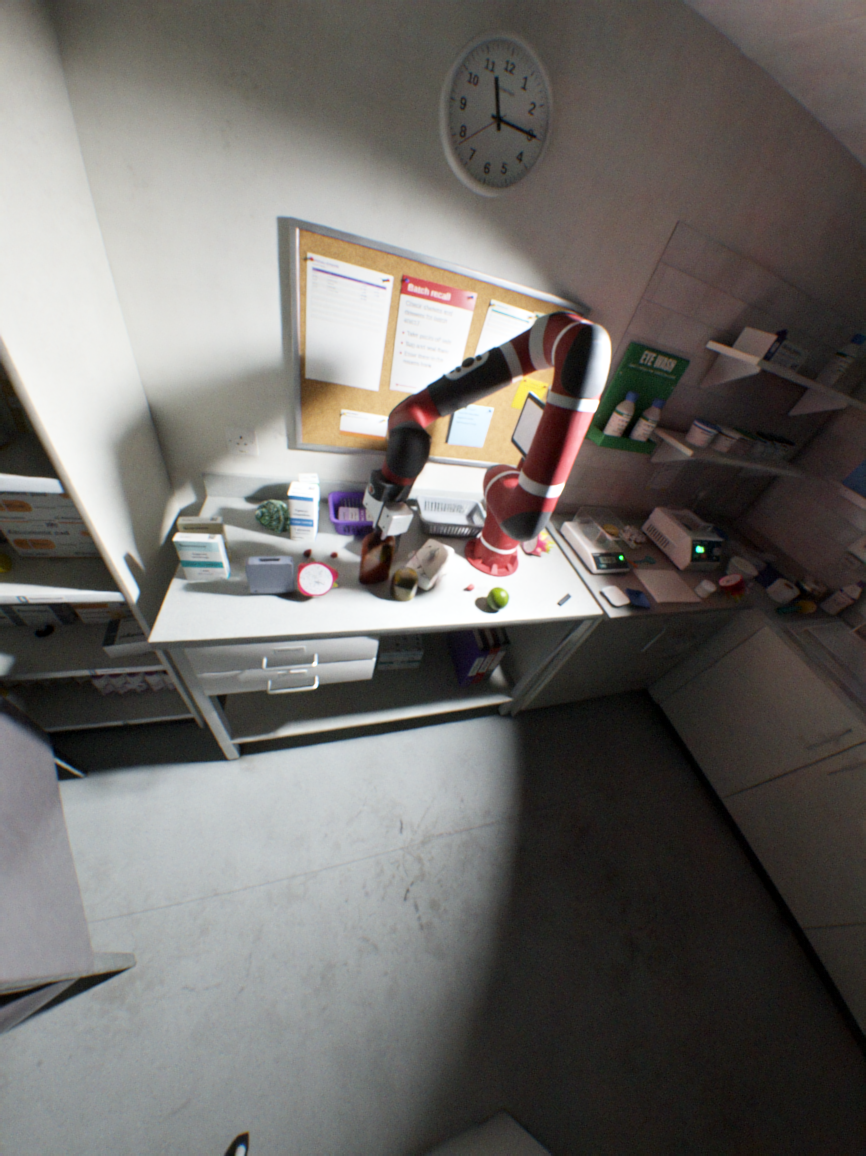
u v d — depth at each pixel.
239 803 1.280
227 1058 0.848
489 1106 0.882
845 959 1.130
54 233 0.566
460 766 1.571
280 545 1.069
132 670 1.076
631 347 1.151
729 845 1.566
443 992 1.041
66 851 0.849
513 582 1.204
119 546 0.819
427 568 1.072
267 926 1.061
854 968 1.102
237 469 1.136
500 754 1.652
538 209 0.853
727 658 1.609
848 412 1.587
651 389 1.285
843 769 1.169
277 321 0.890
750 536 2.011
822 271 1.127
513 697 1.667
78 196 0.615
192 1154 0.716
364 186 0.752
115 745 1.309
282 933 1.058
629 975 1.159
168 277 0.775
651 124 0.777
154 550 0.999
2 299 0.477
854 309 1.260
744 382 1.378
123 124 0.599
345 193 0.753
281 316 0.884
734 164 0.864
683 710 1.811
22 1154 0.642
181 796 1.250
